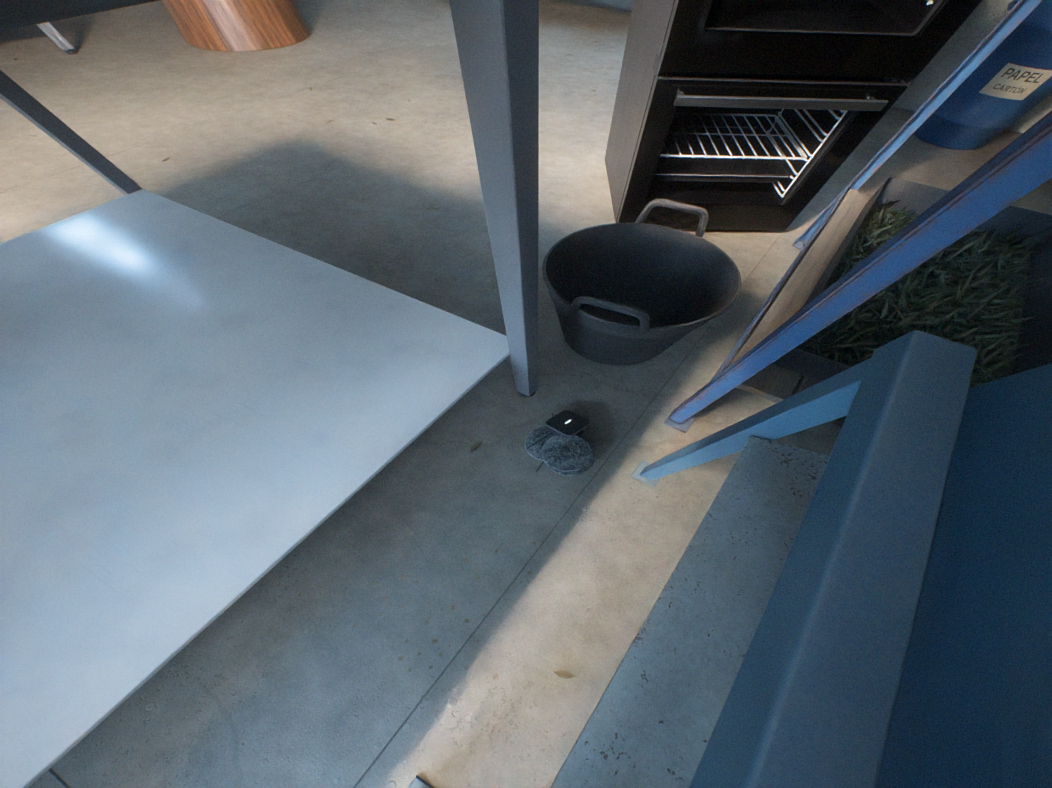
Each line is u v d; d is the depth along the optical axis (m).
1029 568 0.138
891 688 0.130
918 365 0.206
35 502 0.502
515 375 0.755
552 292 0.693
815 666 0.133
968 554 0.160
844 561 0.152
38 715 0.389
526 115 0.268
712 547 0.313
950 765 0.120
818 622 0.140
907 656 0.153
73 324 0.664
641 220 0.799
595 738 0.250
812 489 0.323
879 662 0.134
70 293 0.703
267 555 0.475
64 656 0.416
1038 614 0.127
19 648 0.418
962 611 0.147
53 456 0.536
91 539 0.479
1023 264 0.803
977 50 0.711
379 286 0.734
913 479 0.171
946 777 0.119
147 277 0.730
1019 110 1.397
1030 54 1.251
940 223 0.279
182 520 0.494
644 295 0.978
